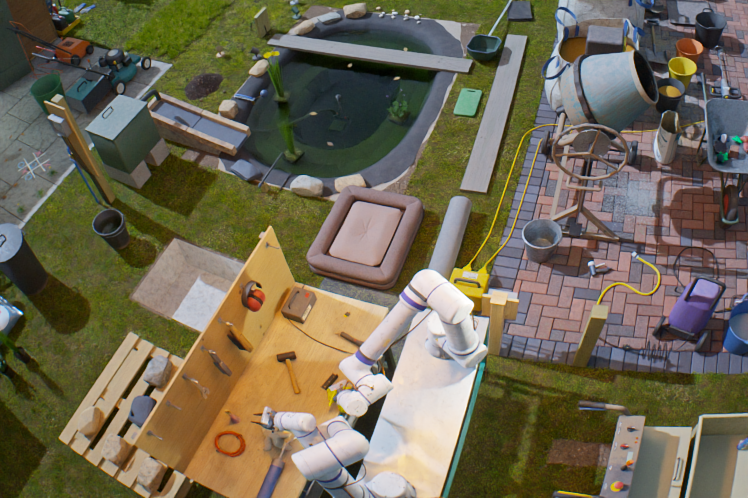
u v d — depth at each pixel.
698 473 2.153
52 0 8.546
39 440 2.533
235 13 7.734
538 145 5.284
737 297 3.538
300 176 4.979
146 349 3.353
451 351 2.510
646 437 2.259
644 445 2.216
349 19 7.414
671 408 2.868
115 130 4.766
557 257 4.189
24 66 6.601
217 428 2.297
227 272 4.379
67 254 4.214
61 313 3.652
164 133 5.570
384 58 6.588
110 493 2.304
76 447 2.483
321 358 2.740
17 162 5.229
